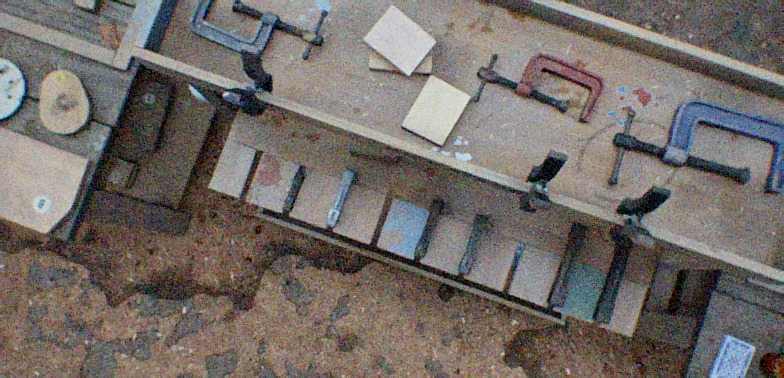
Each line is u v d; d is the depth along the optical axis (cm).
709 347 146.4
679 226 97.4
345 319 226.5
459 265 129.5
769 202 97.7
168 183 210.7
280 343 225.9
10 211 141.5
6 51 146.6
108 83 145.9
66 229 143.3
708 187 97.9
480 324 226.1
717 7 234.9
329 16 100.4
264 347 225.8
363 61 99.8
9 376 225.5
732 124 97.5
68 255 228.8
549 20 99.3
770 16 234.6
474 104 99.1
